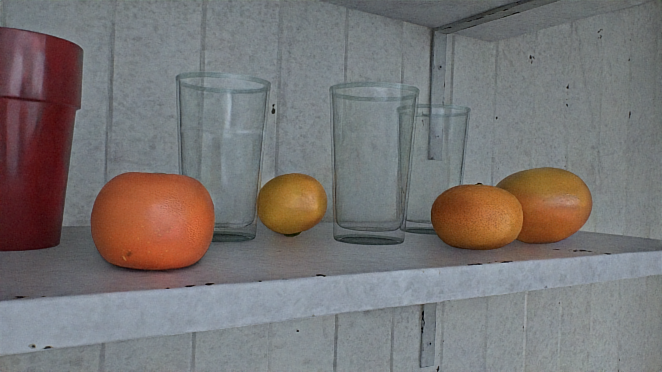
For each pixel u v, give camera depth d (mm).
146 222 252
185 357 532
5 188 447
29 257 298
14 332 201
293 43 585
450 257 359
